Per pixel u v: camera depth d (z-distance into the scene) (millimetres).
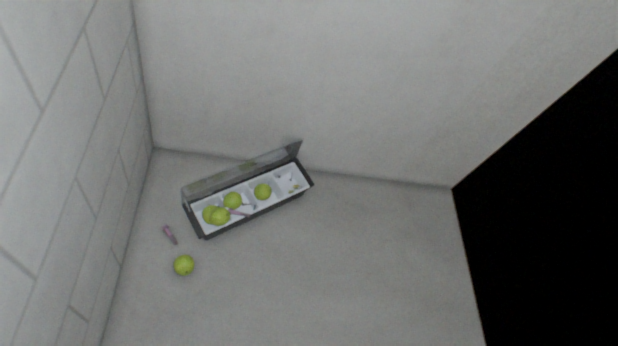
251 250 1404
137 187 1327
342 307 1381
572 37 1067
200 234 1299
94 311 1018
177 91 1249
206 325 1237
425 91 1249
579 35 1061
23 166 557
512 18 1015
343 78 1200
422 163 1618
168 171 1481
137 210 1372
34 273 639
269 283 1359
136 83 1121
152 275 1273
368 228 1579
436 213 1709
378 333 1366
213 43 1085
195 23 1028
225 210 1309
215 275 1325
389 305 1431
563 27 1039
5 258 543
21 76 519
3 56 474
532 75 1189
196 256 1342
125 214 1210
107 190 983
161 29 1044
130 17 973
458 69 1168
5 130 500
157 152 1511
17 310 599
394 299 1448
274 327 1287
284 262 1412
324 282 1412
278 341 1267
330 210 1577
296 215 1525
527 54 1118
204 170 1523
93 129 821
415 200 1717
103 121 878
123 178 1124
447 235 1663
